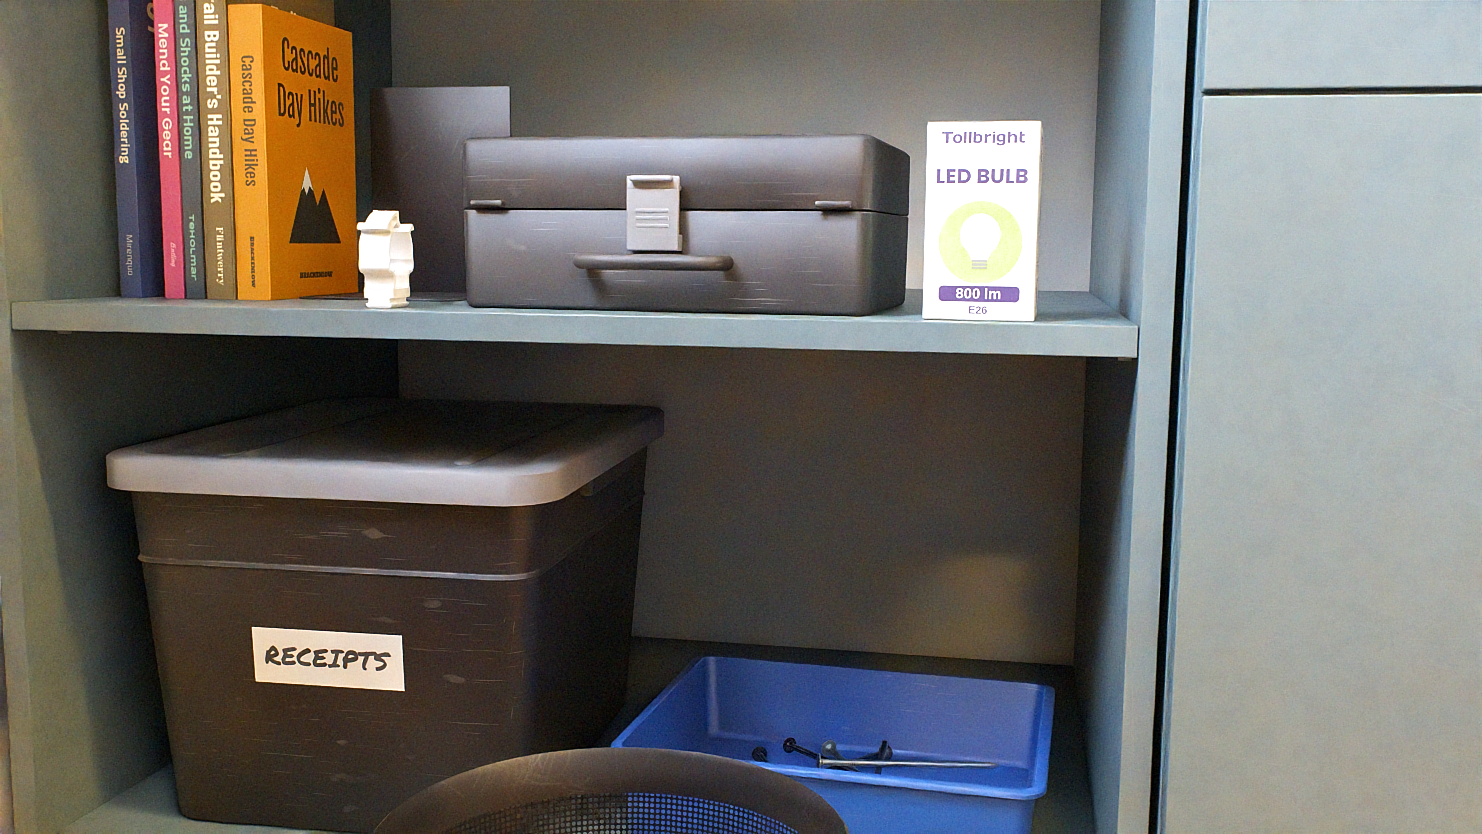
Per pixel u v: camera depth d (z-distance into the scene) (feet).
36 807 3.173
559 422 3.853
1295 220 2.427
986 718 3.707
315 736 3.209
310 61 3.389
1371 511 2.461
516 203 2.938
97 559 3.355
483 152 2.943
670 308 2.887
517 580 3.067
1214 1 2.410
